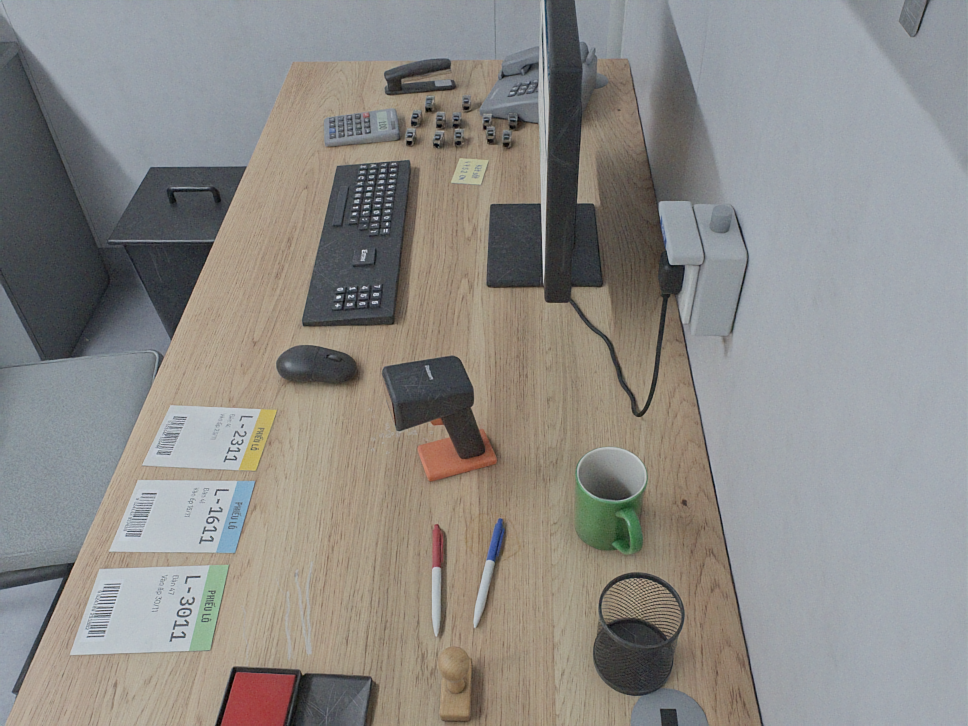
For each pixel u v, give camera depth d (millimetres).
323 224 1460
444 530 1019
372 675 891
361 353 1243
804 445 728
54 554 1355
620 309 1300
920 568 516
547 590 958
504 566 981
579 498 955
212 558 998
